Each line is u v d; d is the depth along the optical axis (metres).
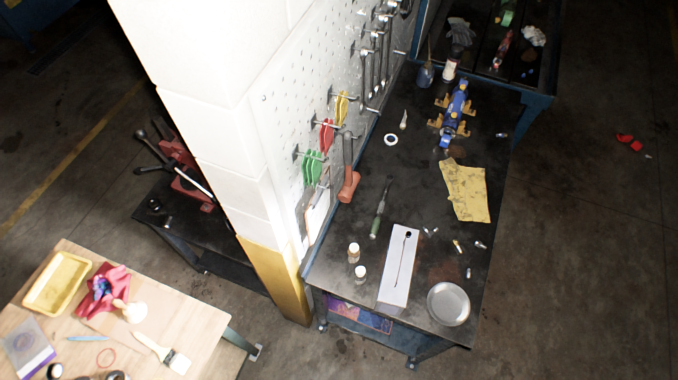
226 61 0.502
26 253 2.303
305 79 0.740
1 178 2.592
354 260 1.338
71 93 3.035
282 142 0.735
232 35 0.495
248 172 0.717
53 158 2.689
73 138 2.788
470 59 2.064
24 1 3.068
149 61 0.537
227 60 0.504
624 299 2.206
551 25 2.363
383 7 1.165
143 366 1.215
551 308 2.175
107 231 2.392
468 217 1.478
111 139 2.788
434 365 2.008
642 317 2.150
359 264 1.372
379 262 1.377
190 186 1.594
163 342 1.256
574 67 3.290
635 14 3.745
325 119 0.865
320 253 1.392
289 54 0.632
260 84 0.593
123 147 2.749
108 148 2.743
